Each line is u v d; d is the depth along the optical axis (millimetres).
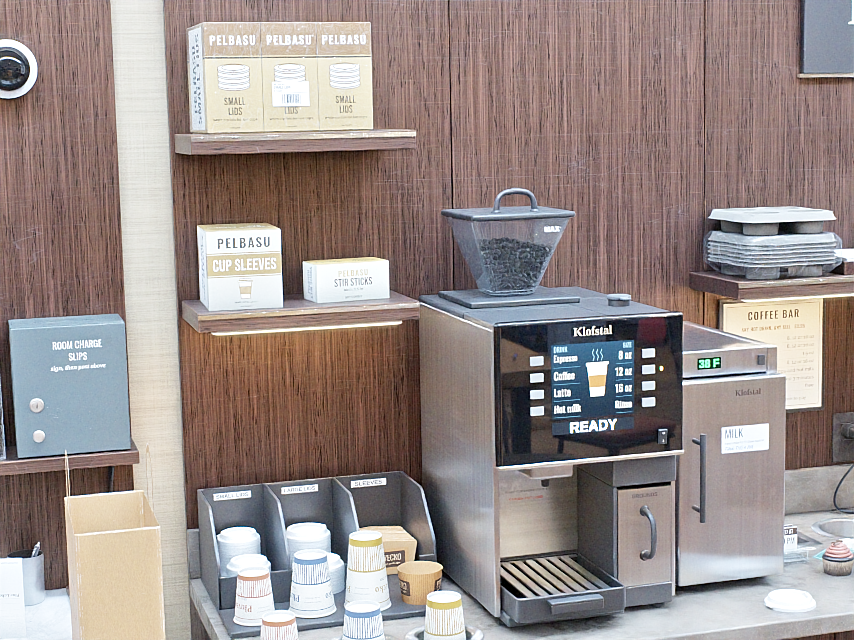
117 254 2978
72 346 2846
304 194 3065
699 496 2884
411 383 3183
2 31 2864
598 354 2699
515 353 2653
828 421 3493
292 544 3015
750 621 2755
